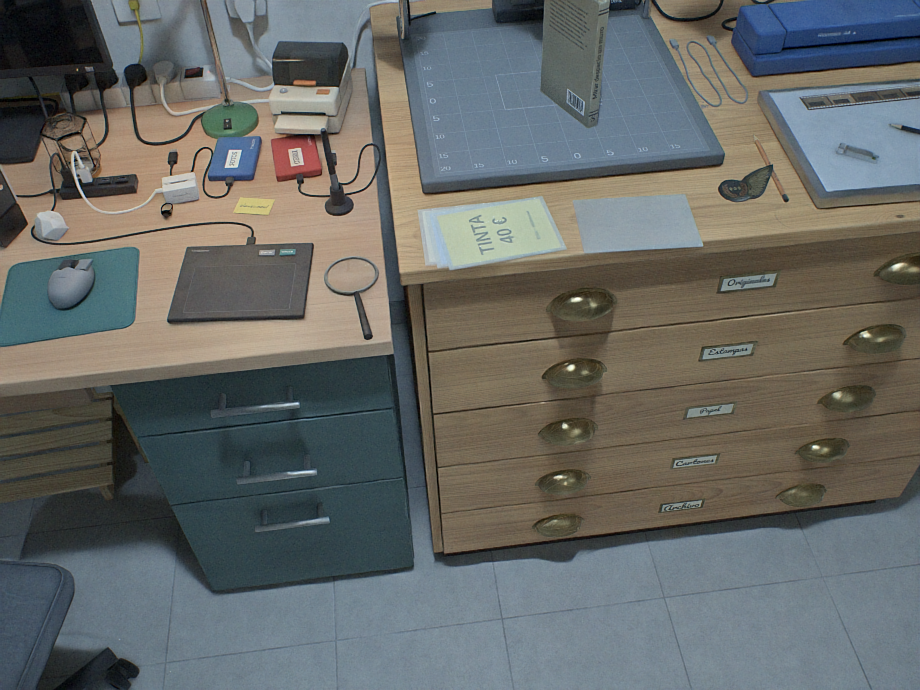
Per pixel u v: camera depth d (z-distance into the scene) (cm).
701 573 182.5
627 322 132.3
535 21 154.6
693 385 145.9
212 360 124.9
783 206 123.8
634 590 180.4
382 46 155.3
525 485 161.8
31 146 157.7
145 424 137.8
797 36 142.3
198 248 139.2
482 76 143.2
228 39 169.2
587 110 131.0
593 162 127.4
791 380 148.2
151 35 166.8
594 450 156.3
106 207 148.1
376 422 144.7
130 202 148.8
